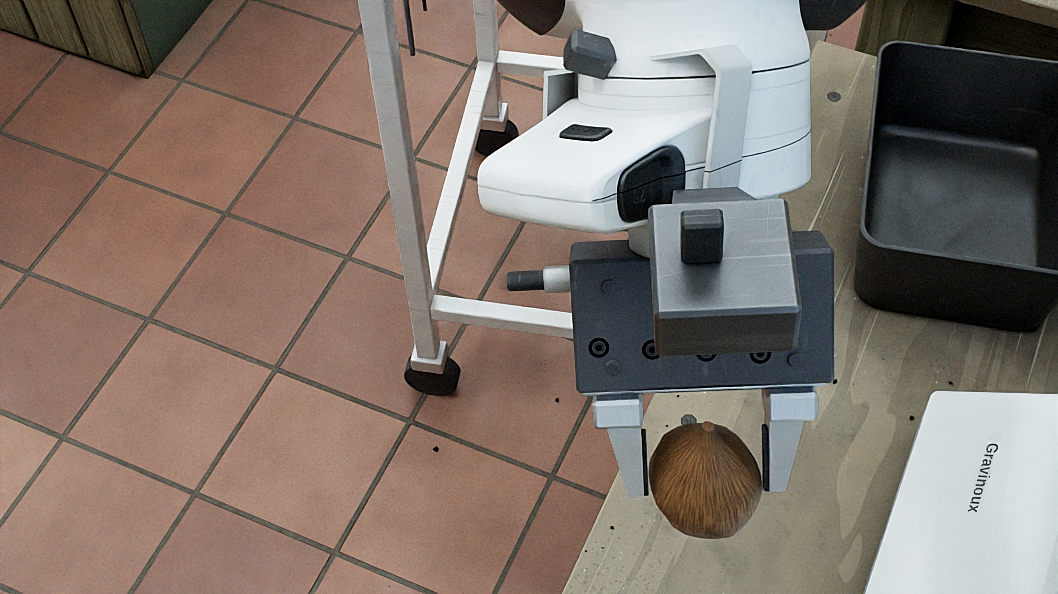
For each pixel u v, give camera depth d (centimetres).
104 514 172.4
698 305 39.7
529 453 176.0
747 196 44.5
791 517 78.2
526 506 171.8
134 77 215.4
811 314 53.7
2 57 218.6
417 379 178.5
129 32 207.0
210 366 184.6
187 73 215.7
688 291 40.1
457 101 211.0
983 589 68.1
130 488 174.4
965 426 75.3
